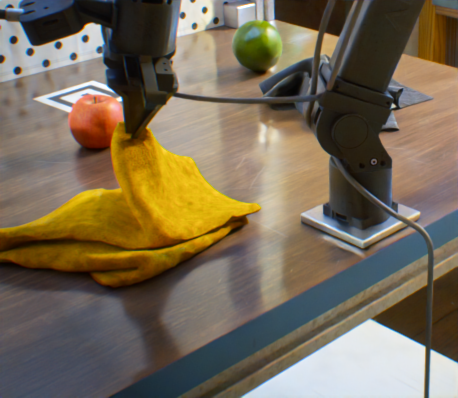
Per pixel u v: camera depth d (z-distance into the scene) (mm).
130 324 795
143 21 828
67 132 1183
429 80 1369
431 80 1369
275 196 1019
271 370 853
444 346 2009
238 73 1394
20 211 985
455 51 2794
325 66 914
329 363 1558
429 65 1432
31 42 818
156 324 795
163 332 785
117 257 856
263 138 1167
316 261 892
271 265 885
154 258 856
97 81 1359
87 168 1084
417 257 962
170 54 876
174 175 975
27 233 879
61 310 814
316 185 1045
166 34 845
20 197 1015
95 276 858
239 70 1407
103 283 847
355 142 891
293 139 1165
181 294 838
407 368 1546
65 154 1120
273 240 930
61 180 1054
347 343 1610
